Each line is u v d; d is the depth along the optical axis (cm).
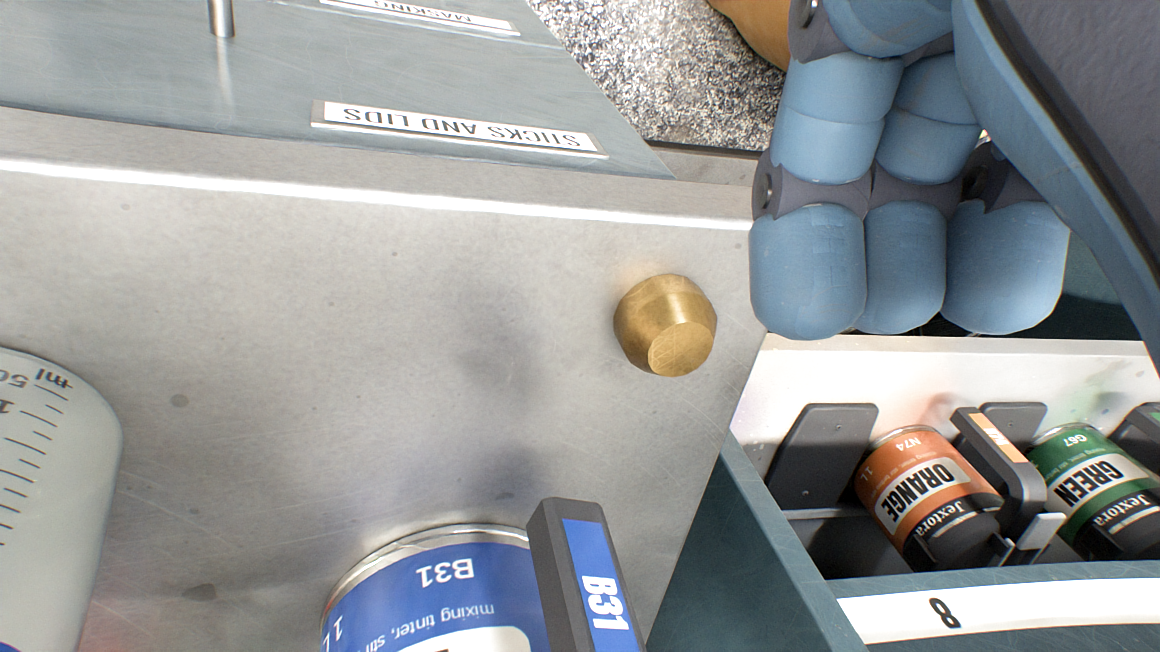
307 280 22.8
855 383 71.8
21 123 20.7
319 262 22.6
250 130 26.6
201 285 22.1
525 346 26.4
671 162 109.8
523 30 49.5
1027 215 9.9
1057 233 9.9
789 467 75.1
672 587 59.8
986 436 68.3
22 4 32.1
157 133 22.0
